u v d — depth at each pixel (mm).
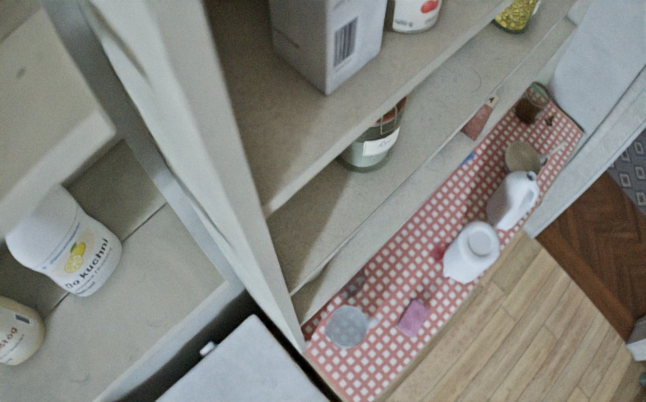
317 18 290
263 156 337
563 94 1476
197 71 167
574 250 2139
